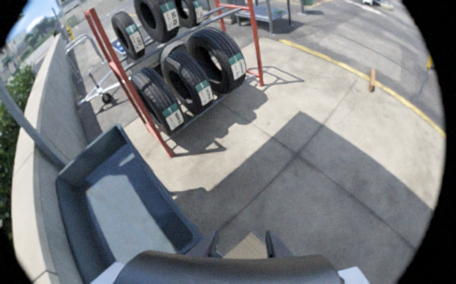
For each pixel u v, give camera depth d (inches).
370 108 67.90
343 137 63.73
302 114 74.14
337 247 43.40
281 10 115.70
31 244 18.94
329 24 119.57
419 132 53.54
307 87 82.48
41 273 15.90
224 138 75.32
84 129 101.41
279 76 90.51
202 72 64.38
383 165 52.68
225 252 50.98
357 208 48.03
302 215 52.26
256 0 130.79
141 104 56.52
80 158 40.50
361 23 118.02
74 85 148.76
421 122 55.55
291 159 64.04
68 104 97.02
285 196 57.13
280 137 70.18
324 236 46.62
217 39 64.49
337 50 96.76
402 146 53.62
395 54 86.98
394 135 57.42
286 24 126.54
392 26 113.11
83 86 139.90
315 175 58.53
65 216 30.75
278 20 133.11
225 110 83.96
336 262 40.86
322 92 78.89
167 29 49.88
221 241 53.22
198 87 64.60
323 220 49.51
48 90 69.13
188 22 59.38
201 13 54.86
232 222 56.09
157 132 65.38
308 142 66.25
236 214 57.34
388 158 53.36
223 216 57.80
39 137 36.04
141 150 80.81
